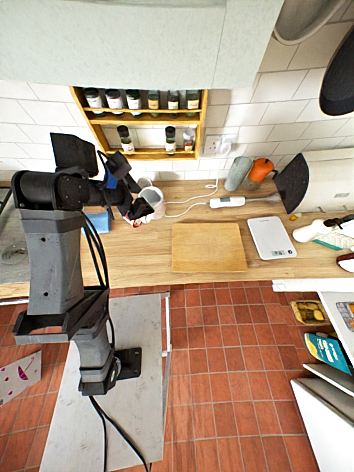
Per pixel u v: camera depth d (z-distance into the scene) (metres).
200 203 0.799
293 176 0.752
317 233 0.649
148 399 0.496
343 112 0.491
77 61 0.228
